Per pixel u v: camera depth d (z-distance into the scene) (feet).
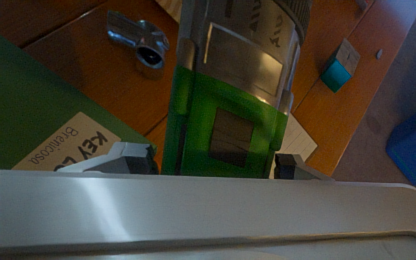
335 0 2.979
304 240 0.279
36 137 1.314
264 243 0.263
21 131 1.285
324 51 2.767
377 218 0.324
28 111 1.308
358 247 0.289
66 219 0.223
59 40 1.490
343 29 2.999
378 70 3.308
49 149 1.336
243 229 0.260
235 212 0.276
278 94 0.391
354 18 3.148
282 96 0.405
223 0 0.329
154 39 1.523
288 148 2.316
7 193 0.230
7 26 1.374
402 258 0.290
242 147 0.388
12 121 1.271
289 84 0.426
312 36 2.689
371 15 3.367
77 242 0.209
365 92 3.095
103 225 0.227
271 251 0.257
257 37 0.351
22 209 0.221
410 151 7.768
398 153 8.007
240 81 0.354
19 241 0.199
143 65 1.637
